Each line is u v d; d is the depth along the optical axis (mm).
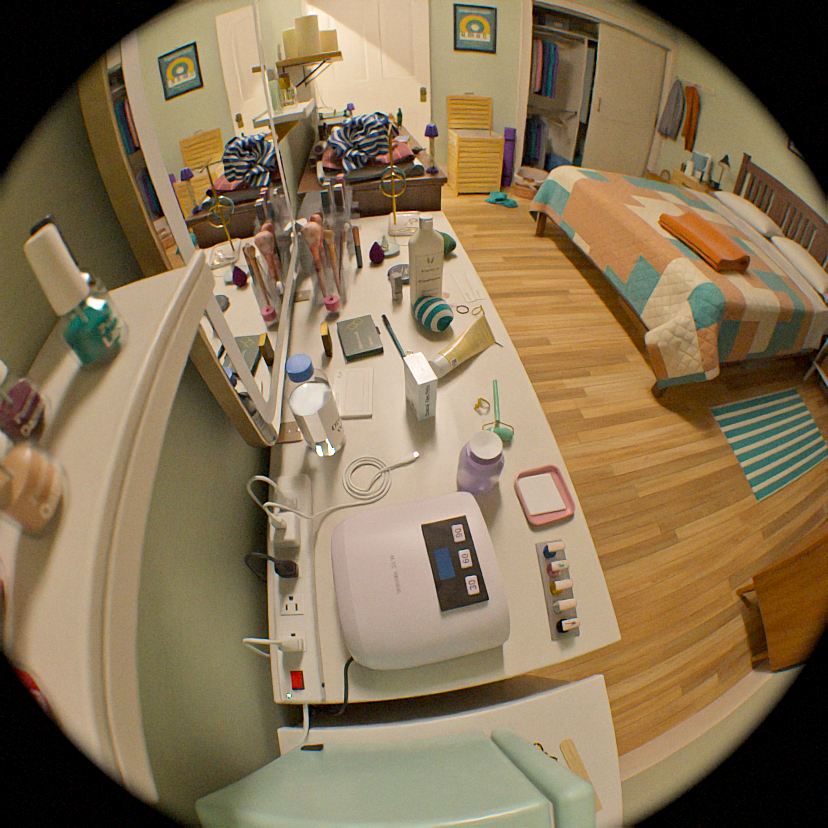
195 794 152
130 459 105
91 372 132
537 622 403
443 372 627
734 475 1260
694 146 2320
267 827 102
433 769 206
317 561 464
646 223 1448
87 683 53
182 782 150
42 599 70
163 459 299
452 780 177
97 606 70
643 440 1406
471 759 219
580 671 907
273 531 425
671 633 926
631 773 545
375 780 189
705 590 993
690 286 1193
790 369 1654
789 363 1689
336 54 763
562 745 298
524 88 2389
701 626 914
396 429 587
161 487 287
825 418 1389
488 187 2902
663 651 894
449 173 2970
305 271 871
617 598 1038
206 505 369
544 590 424
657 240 1357
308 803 139
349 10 1620
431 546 384
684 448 1367
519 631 399
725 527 1126
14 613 63
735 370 1645
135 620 85
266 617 460
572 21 2085
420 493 521
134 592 90
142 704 166
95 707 50
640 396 1549
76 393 124
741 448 1333
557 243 2409
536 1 1599
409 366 544
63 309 107
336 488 529
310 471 546
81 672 54
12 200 99
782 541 1025
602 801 230
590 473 1332
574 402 1541
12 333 125
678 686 800
